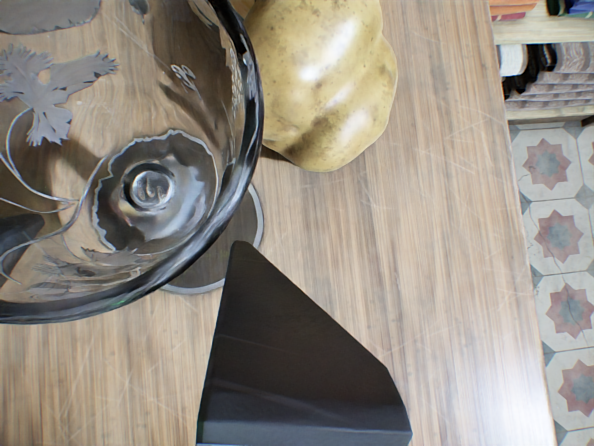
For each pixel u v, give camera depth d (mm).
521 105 1006
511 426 220
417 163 229
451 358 220
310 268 216
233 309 73
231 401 51
